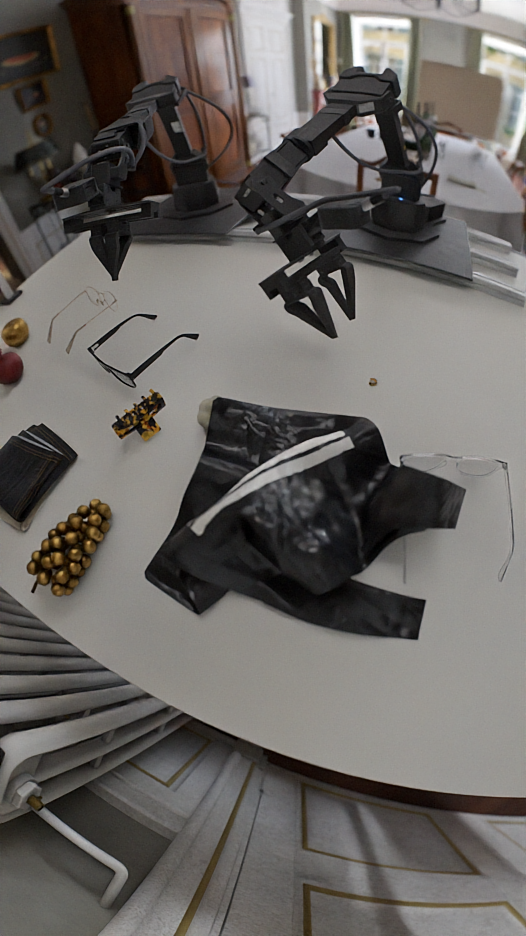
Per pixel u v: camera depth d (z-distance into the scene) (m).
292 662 0.324
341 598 0.340
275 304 0.581
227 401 0.435
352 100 0.292
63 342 0.594
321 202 0.297
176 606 0.358
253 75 2.721
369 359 0.504
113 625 0.349
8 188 1.444
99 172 0.310
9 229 1.642
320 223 0.305
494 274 0.631
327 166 1.469
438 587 0.346
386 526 0.345
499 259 0.616
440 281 0.607
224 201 0.779
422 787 0.244
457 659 0.307
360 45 3.284
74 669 0.523
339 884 0.328
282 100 3.569
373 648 0.324
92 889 0.174
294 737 0.287
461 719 0.275
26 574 0.380
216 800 0.519
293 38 2.641
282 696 0.308
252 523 0.325
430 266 0.577
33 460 0.442
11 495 0.407
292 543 0.322
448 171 1.538
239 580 0.355
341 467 0.391
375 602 0.329
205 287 0.627
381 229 0.642
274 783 0.757
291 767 0.900
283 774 0.846
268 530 0.323
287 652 0.329
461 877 0.333
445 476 0.407
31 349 0.601
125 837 0.315
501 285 0.559
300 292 0.367
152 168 2.066
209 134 2.238
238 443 0.440
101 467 0.447
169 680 0.320
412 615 0.329
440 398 0.463
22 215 1.688
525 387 0.467
